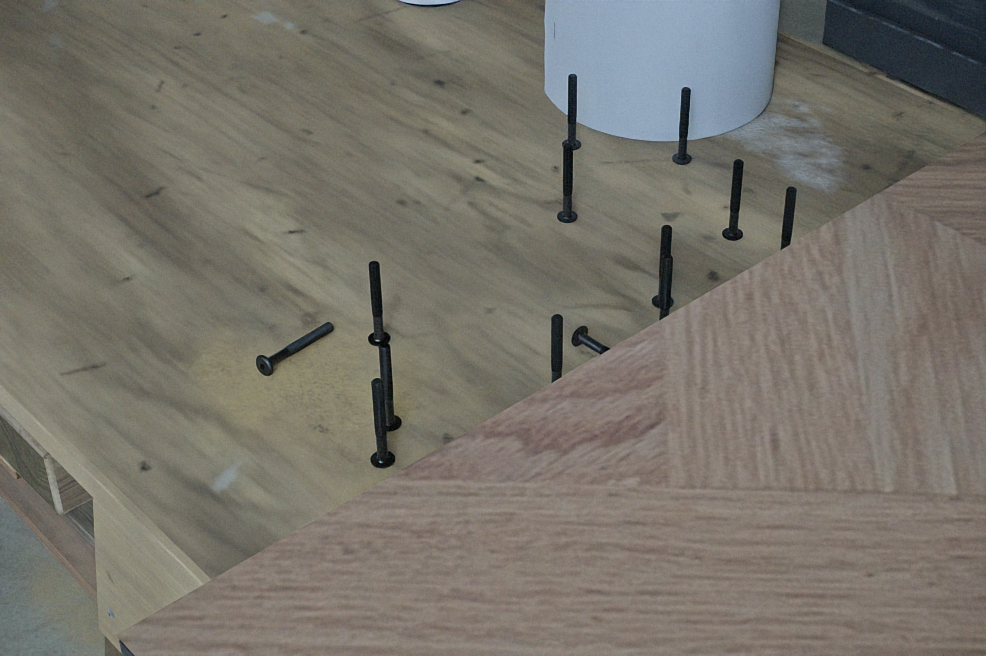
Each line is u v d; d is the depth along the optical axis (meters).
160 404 0.877
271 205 1.030
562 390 0.710
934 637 0.595
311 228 1.009
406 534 0.642
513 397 0.877
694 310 0.754
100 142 1.095
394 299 0.949
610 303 0.943
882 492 0.656
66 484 0.891
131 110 1.128
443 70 1.166
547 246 0.989
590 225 1.007
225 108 1.128
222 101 1.136
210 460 0.841
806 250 0.791
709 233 0.998
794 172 1.051
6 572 1.757
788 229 0.952
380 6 1.248
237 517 0.807
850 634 0.597
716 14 1.032
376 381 0.806
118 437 0.856
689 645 0.594
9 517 1.825
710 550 0.632
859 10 2.532
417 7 1.246
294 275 0.970
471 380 0.889
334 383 0.888
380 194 1.038
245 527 0.802
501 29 1.215
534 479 0.666
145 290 0.960
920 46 2.464
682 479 0.664
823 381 0.712
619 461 0.673
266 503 0.815
